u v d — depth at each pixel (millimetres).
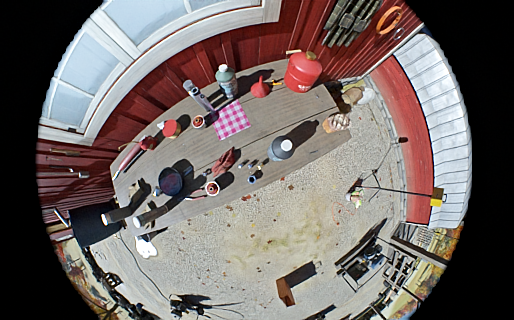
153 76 383
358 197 1201
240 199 1453
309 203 1452
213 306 1357
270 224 1442
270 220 1444
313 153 591
